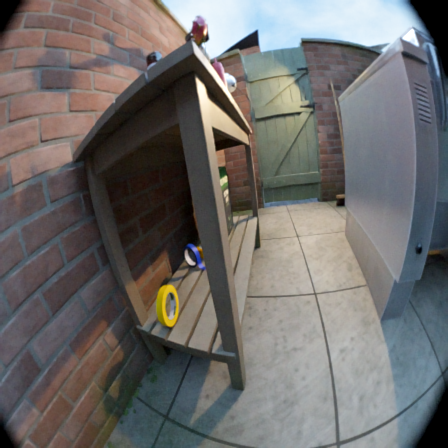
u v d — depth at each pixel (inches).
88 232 15.37
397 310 12.30
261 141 70.76
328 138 58.04
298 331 22.10
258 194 79.56
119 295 19.27
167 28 29.75
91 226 15.85
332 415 9.53
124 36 17.12
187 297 23.77
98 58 13.55
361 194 25.74
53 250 10.59
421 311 8.42
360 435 5.14
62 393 7.47
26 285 6.85
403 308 11.41
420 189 6.82
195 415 15.10
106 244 16.27
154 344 21.24
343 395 10.65
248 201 82.45
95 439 8.51
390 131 11.02
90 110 14.42
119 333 18.03
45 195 9.73
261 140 70.60
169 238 32.34
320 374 14.78
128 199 22.29
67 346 10.27
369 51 29.68
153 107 9.68
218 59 62.10
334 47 39.87
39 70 5.44
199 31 16.85
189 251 39.95
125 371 17.46
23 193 6.96
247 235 37.12
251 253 30.04
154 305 23.22
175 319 19.71
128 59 19.48
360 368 11.82
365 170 22.40
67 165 12.30
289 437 10.00
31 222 8.04
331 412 9.91
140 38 21.11
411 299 11.95
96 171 13.87
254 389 16.80
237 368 15.25
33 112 6.51
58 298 10.49
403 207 10.41
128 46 18.66
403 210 10.45
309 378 15.12
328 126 56.21
